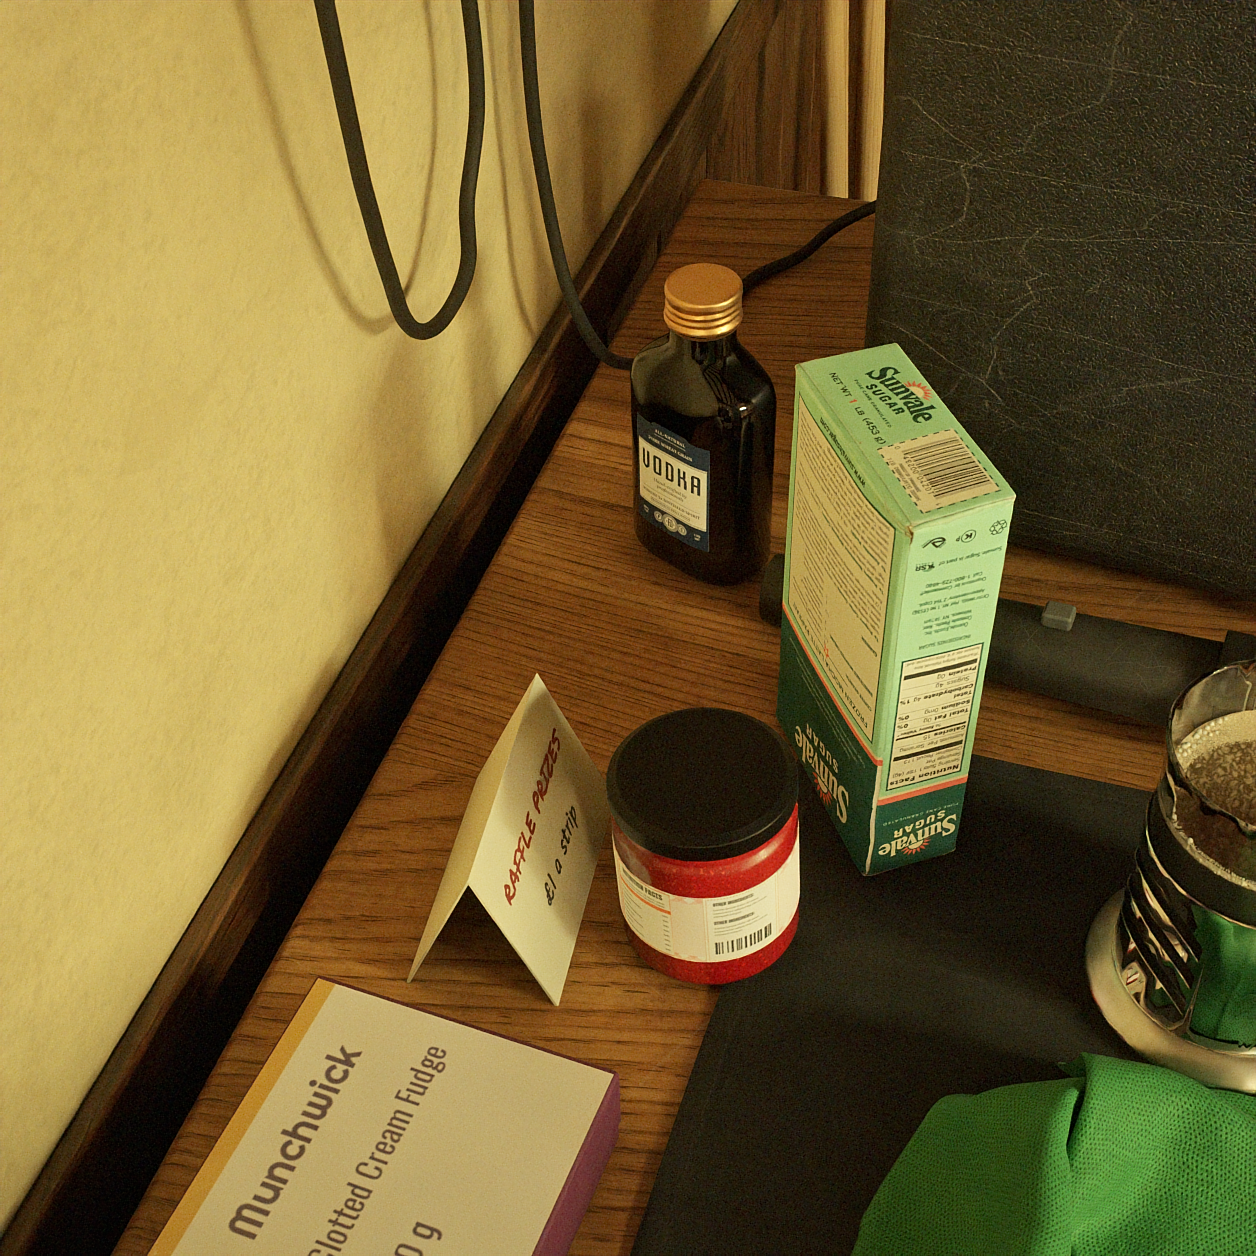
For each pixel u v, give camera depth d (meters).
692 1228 0.601
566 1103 0.593
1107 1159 0.584
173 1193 0.616
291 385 0.667
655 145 1.066
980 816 0.723
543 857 0.676
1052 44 0.665
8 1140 0.578
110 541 0.566
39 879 0.565
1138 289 0.714
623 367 0.913
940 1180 0.605
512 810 0.662
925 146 0.711
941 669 0.633
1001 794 0.731
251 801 0.704
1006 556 0.835
